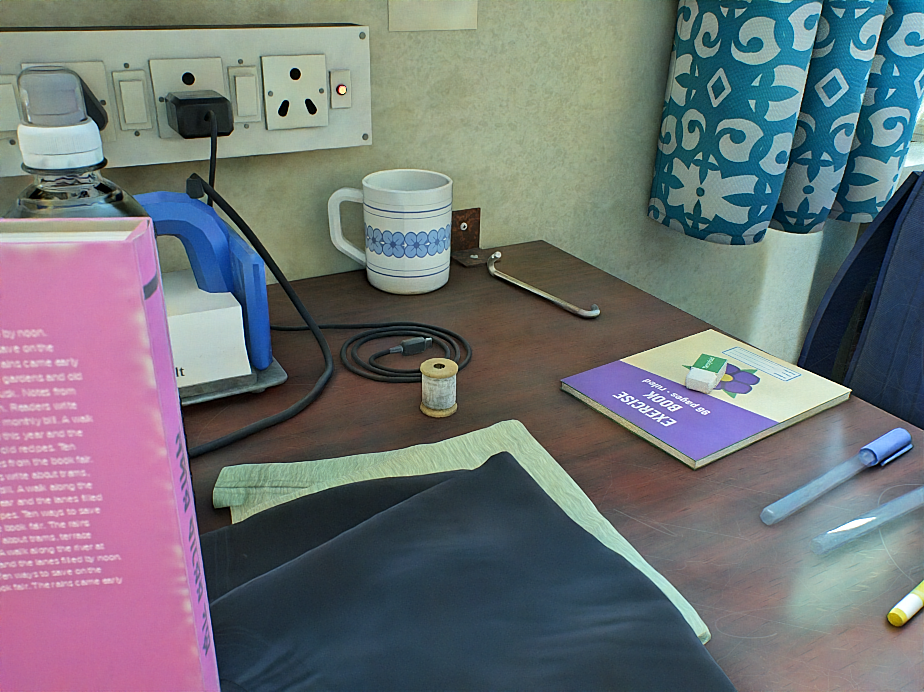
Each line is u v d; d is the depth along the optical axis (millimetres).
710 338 635
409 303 707
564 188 885
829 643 364
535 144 845
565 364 606
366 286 741
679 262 1018
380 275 720
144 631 248
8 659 246
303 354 613
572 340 644
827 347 743
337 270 792
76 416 214
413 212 686
